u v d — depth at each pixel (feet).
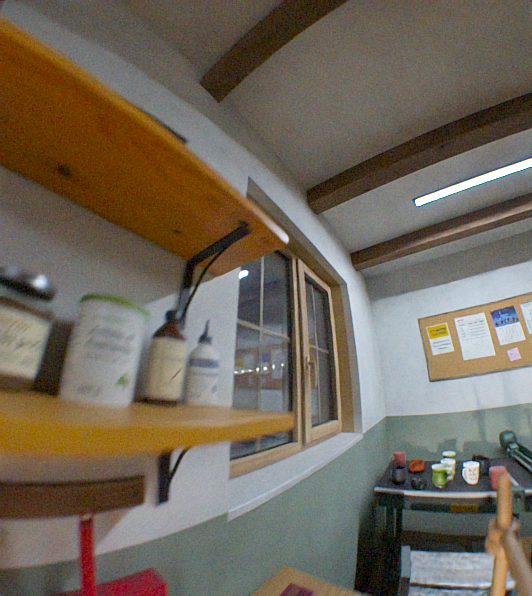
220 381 1.608
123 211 1.128
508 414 4.013
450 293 6.152
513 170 3.070
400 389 6.335
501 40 1.331
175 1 1.587
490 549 0.524
